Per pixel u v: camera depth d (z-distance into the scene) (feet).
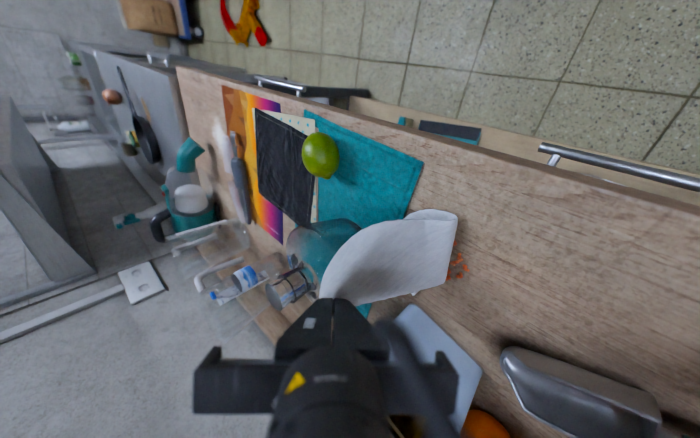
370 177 1.165
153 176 4.438
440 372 0.465
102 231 3.309
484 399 1.143
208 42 7.428
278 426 0.315
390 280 0.877
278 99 1.461
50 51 6.452
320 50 4.724
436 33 3.334
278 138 1.559
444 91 3.494
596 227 0.692
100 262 2.861
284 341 0.493
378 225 0.899
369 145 1.110
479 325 1.038
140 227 3.475
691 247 0.590
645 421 0.714
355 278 0.790
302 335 0.554
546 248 0.789
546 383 0.909
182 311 2.490
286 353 0.475
